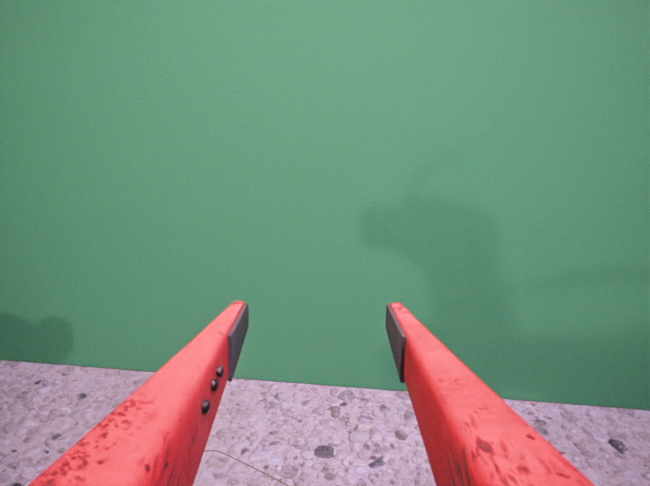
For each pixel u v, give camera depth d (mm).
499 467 75
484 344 601
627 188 505
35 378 665
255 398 634
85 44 500
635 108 472
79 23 492
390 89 488
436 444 100
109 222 584
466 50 466
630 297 555
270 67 491
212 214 566
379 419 605
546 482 72
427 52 470
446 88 482
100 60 506
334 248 568
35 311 652
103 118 531
